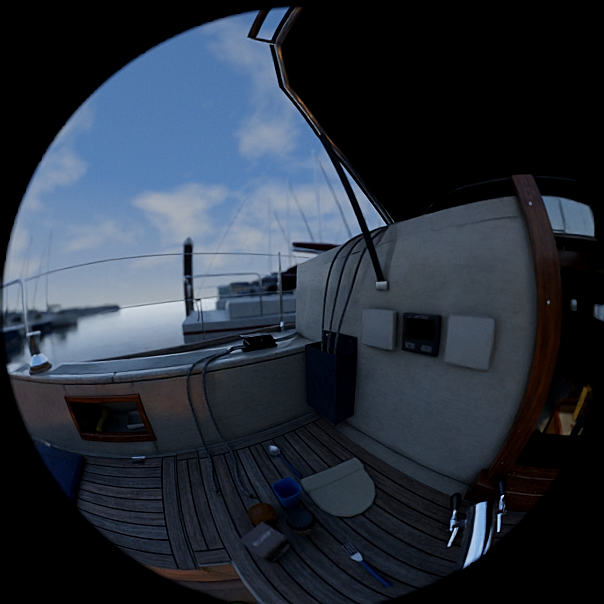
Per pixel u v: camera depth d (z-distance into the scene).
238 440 0.586
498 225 0.217
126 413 0.485
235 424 0.608
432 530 0.123
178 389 0.509
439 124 0.299
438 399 0.379
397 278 0.484
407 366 0.471
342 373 0.611
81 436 0.192
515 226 0.179
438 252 0.367
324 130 0.352
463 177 0.573
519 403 0.174
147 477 0.271
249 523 0.232
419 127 0.350
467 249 0.300
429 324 0.393
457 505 0.146
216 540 0.147
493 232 0.233
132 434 0.366
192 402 0.530
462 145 0.354
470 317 0.294
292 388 0.759
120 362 0.489
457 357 0.321
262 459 0.496
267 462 0.483
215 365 0.595
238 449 0.536
